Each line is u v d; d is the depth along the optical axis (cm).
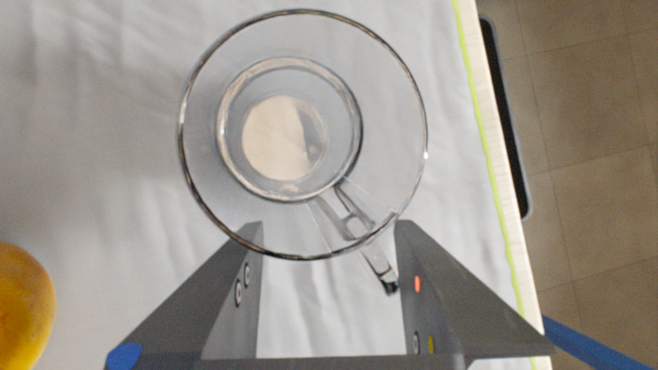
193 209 24.1
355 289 25.7
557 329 68.6
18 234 22.8
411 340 15.9
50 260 23.0
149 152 23.7
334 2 25.2
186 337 10.2
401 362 9.2
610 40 128.8
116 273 23.5
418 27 26.0
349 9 25.3
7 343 18.1
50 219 23.0
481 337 10.1
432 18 26.1
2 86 22.5
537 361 27.7
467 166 26.6
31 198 22.8
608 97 129.1
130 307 23.7
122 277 23.6
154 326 10.8
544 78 125.7
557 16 126.0
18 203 22.7
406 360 9.2
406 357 9.2
